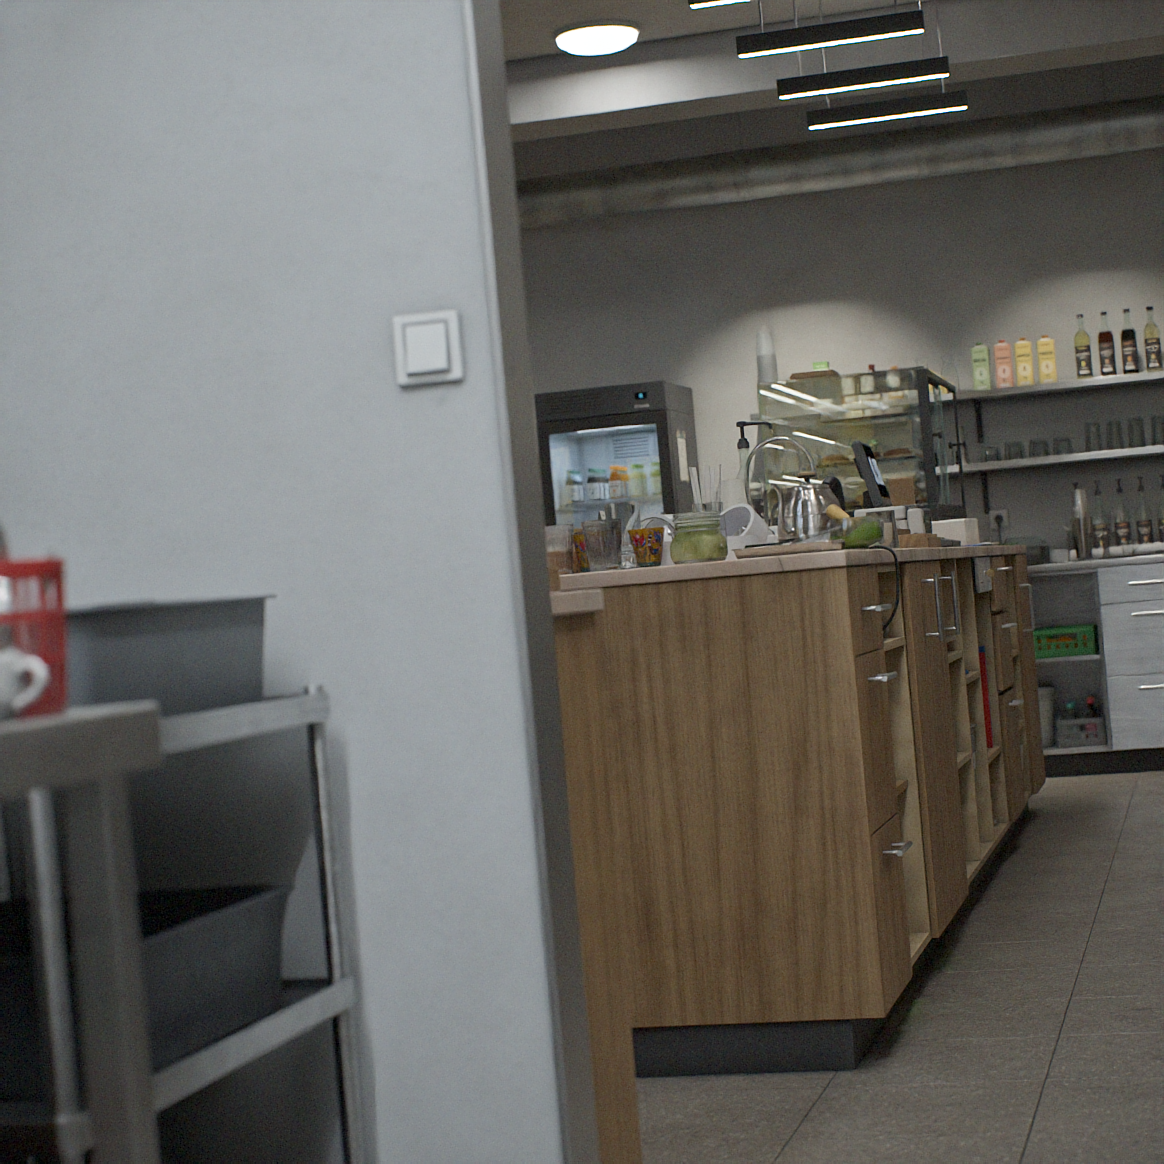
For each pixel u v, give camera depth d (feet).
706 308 36.850
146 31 9.682
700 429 36.905
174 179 9.663
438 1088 9.451
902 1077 14.758
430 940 9.449
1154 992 16.839
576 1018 9.515
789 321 36.536
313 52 9.508
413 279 9.421
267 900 8.972
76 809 6.442
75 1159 7.065
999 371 35.121
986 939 19.829
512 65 32.648
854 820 15.023
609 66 32.314
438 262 9.394
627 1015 10.849
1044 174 35.558
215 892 9.291
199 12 9.624
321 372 9.522
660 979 15.348
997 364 35.125
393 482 9.455
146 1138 6.479
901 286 36.107
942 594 20.176
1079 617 35.301
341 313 9.497
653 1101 14.689
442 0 9.372
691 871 15.286
